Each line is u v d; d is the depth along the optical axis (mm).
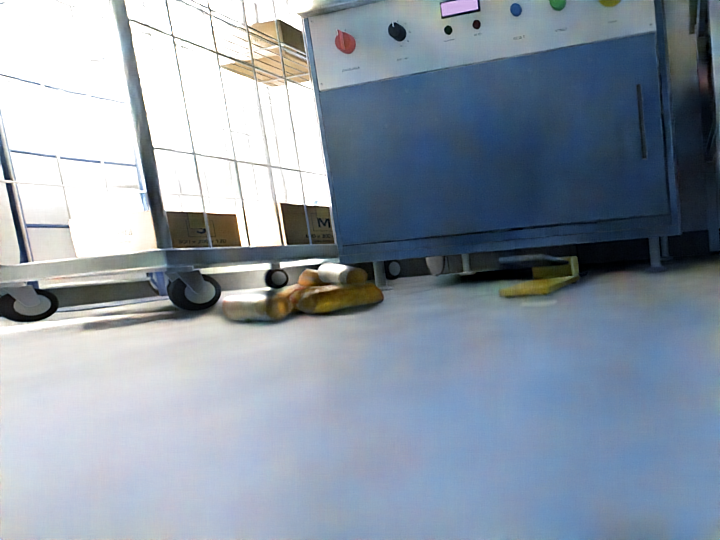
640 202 907
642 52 873
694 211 1531
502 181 958
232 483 162
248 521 137
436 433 192
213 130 1867
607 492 135
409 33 964
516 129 939
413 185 999
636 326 384
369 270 1795
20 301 1062
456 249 1001
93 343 586
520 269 1582
